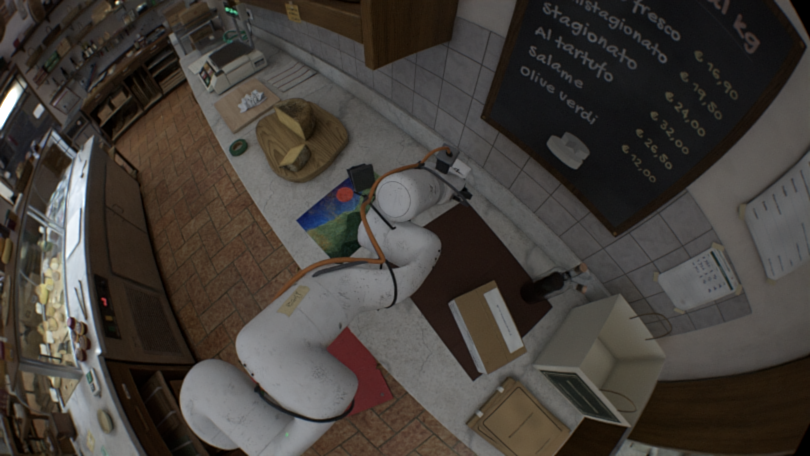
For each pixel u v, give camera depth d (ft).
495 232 2.562
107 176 4.109
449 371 2.032
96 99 5.287
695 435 0.715
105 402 1.444
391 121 3.149
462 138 2.463
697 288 1.059
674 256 1.199
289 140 2.915
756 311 0.517
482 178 2.559
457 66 1.877
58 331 1.854
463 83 1.966
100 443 1.110
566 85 1.254
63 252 2.262
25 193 1.363
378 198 1.302
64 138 5.153
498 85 1.674
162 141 7.209
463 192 1.805
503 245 2.505
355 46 2.631
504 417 1.775
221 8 5.233
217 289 5.140
